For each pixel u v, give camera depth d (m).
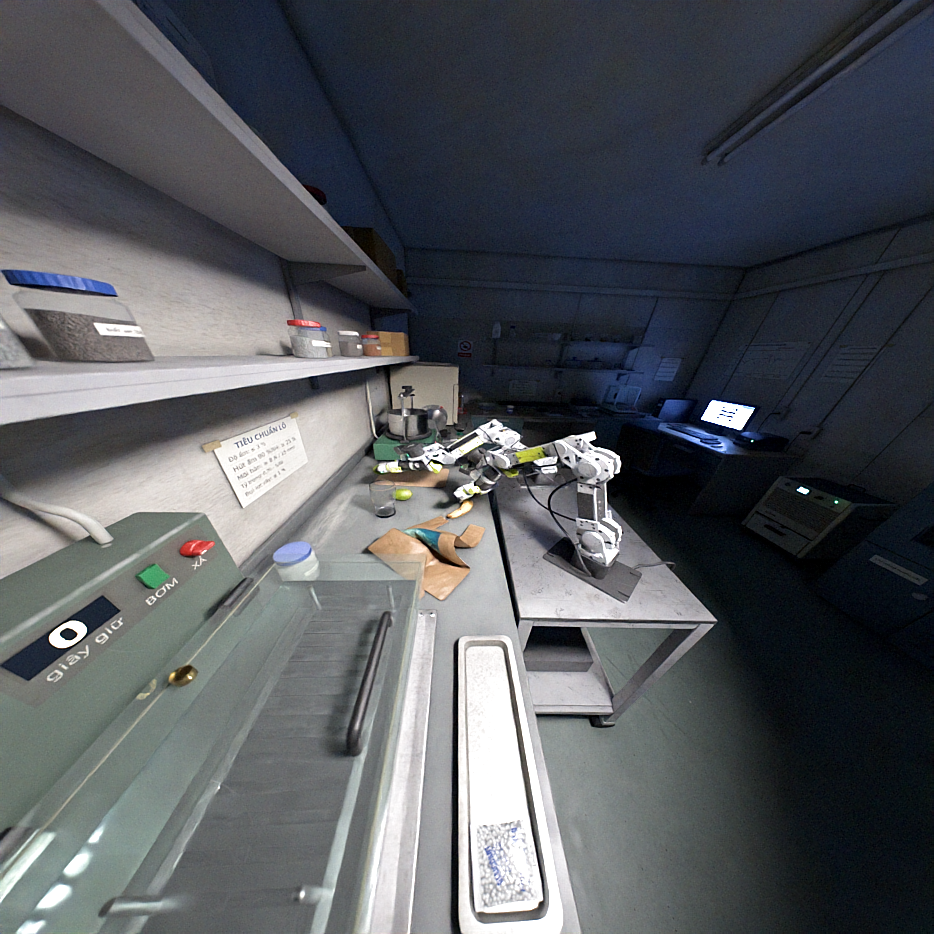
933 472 1.467
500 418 2.536
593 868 0.689
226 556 0.434
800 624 1.363
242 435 0.618
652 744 0.916
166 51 0.218
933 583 1.137
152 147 0.326
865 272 1.719
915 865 0.711
